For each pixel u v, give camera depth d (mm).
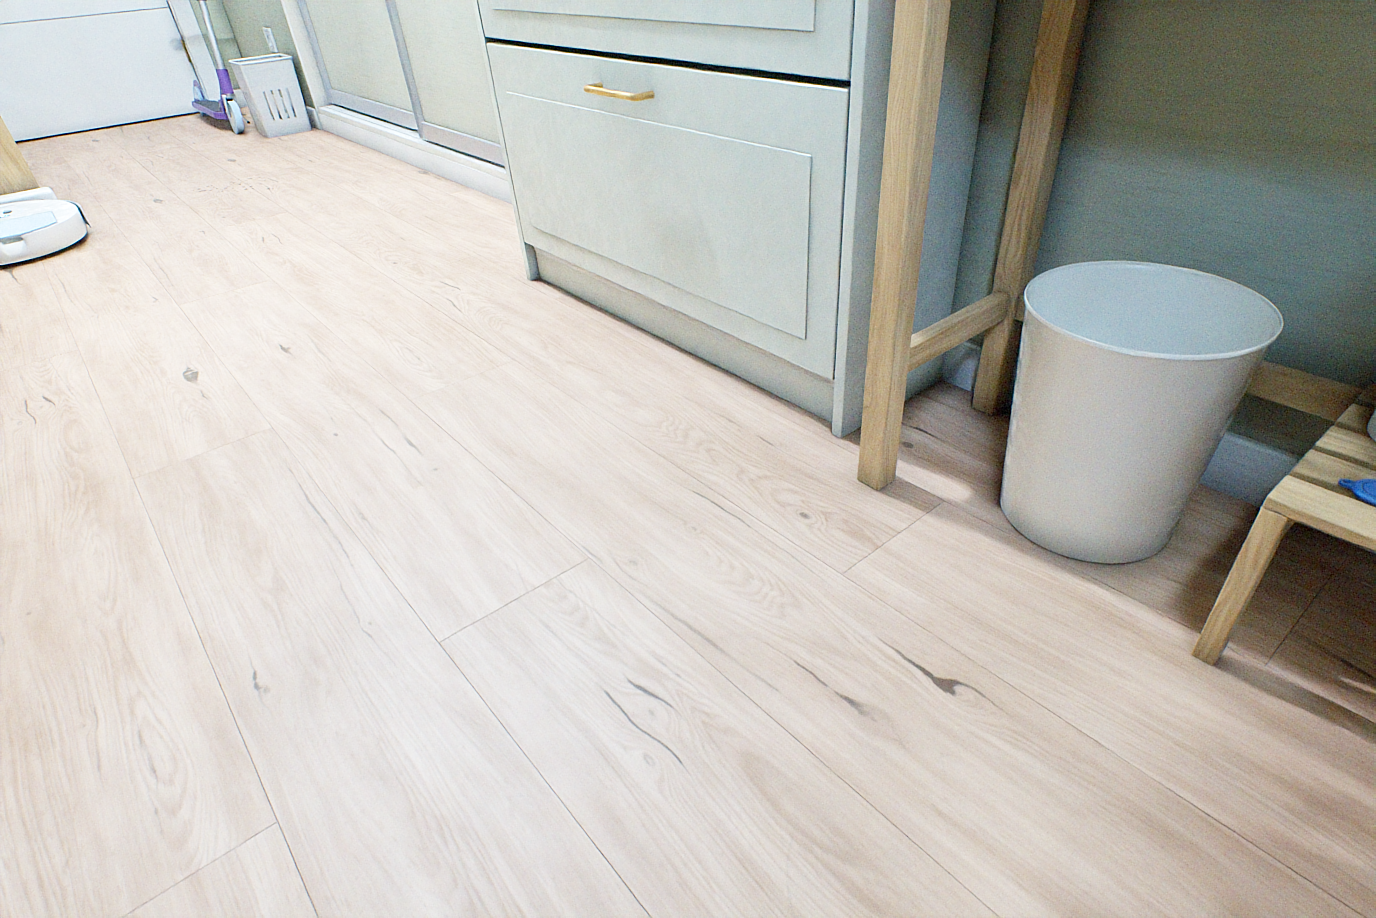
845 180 895
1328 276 784
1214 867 586
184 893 614
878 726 703
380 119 2745
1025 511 880
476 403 1224
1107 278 870
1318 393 794
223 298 1651
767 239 1025
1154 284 857
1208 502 931
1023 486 869
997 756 672
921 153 750
